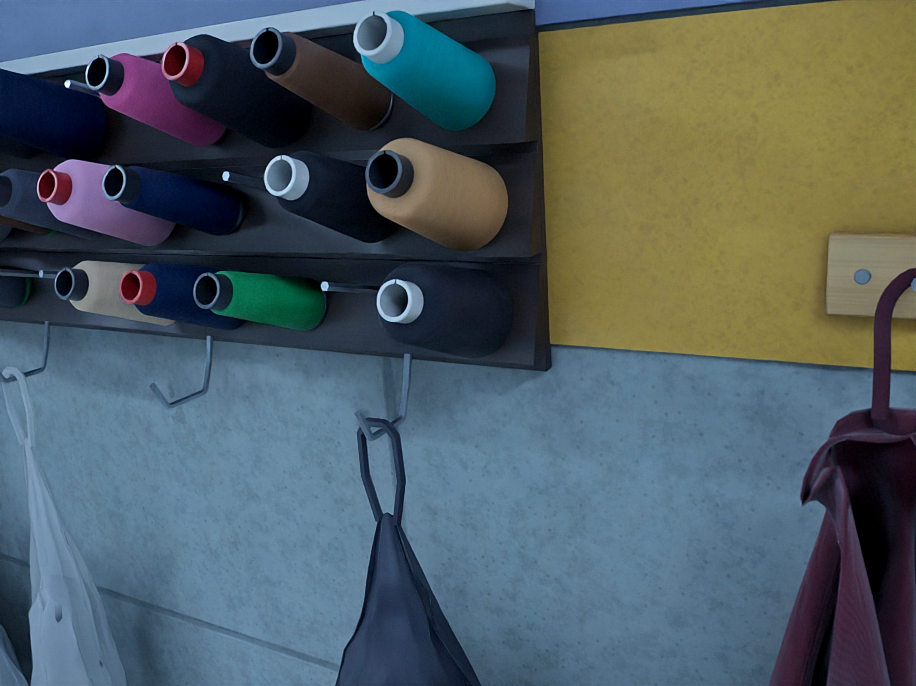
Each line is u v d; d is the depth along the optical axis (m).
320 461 0.759
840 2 0.465
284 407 0.763
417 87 0.492
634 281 0.568
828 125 0.485
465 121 0.543
